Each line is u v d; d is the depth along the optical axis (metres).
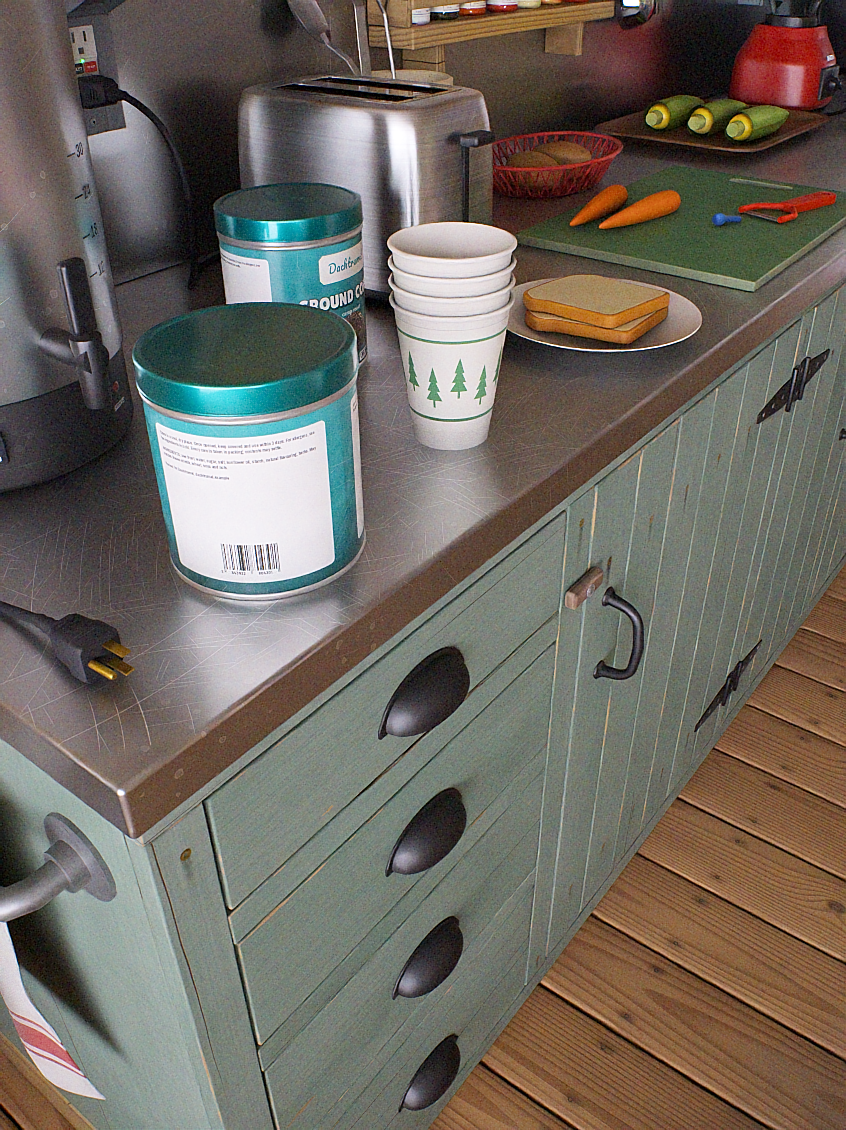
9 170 0.585
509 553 0.783
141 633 0.566
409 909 0.863
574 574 0.897
